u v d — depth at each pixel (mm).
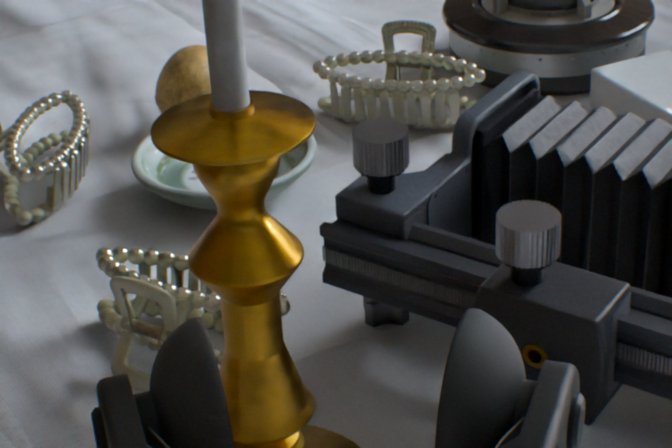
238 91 407
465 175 584
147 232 685
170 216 699
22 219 688
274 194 687
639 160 569
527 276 496
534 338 497
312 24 923
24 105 829
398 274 549
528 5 806
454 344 268
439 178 573
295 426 458
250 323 442
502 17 811
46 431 547
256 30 919
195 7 963
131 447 256
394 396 557
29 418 555
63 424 551
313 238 672
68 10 970
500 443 264
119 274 583
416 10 937
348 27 915
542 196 585
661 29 885
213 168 412
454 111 759
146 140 724
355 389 562
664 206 553
